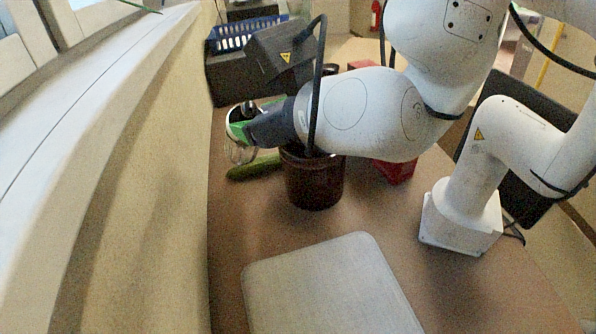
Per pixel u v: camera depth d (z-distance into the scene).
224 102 0.911
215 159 0.661
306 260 0.444
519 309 0.337
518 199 0.736
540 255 1.100
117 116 0.179
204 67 0.829
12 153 0.124
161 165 0.348
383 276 0.412
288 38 0.225
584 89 1.000
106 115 0.162
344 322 0.361
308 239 0.478
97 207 0.184
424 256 0.434
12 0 0.172
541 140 0.235
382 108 0.173
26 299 0.067
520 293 0.356
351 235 0.476
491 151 0.307
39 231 0.085
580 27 0.146
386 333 0.343
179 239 0.353
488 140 0.301
